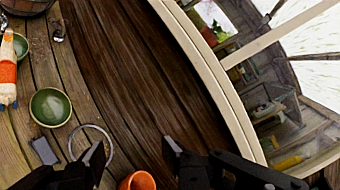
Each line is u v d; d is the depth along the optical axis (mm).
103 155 94
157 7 293
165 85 380
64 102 306
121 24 388
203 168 51
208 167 68
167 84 377
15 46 214
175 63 348
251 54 263
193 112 356
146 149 454
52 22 374
